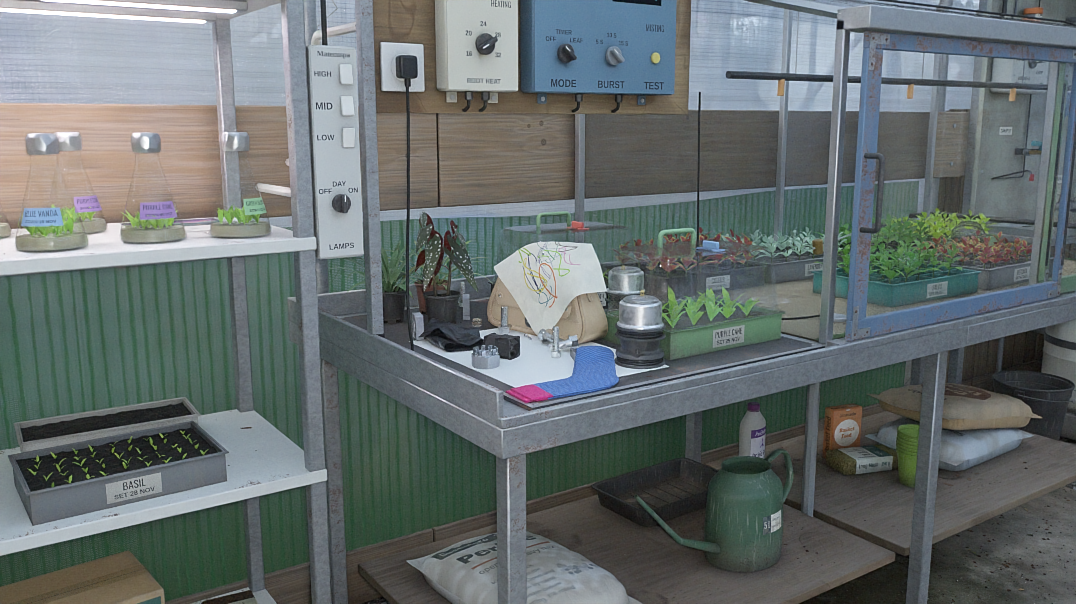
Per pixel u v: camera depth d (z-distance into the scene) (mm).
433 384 1479
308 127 1527
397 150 2131
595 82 1820
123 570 1682
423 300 2055
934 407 2051
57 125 1727
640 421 1467
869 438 2958
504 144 2294
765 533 2067
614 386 1501
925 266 2463
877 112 1715
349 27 1616
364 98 1591
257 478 1595
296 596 2263
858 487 2561
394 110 1639
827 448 2765
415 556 2158
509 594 1435
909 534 2268
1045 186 2185
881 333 1828
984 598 2394
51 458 1570
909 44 1740
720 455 3075
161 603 1616
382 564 2119
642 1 1856
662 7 1888
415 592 1992
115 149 1790
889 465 2679
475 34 1657
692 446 2727
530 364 1633
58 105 1723
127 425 1709
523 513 1425
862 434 2996
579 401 1394
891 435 2807
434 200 2206
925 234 3141
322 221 1562
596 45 1808
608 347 1756
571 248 1824
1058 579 2492
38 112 1706
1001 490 2538
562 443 1381
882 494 2512
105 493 1464
